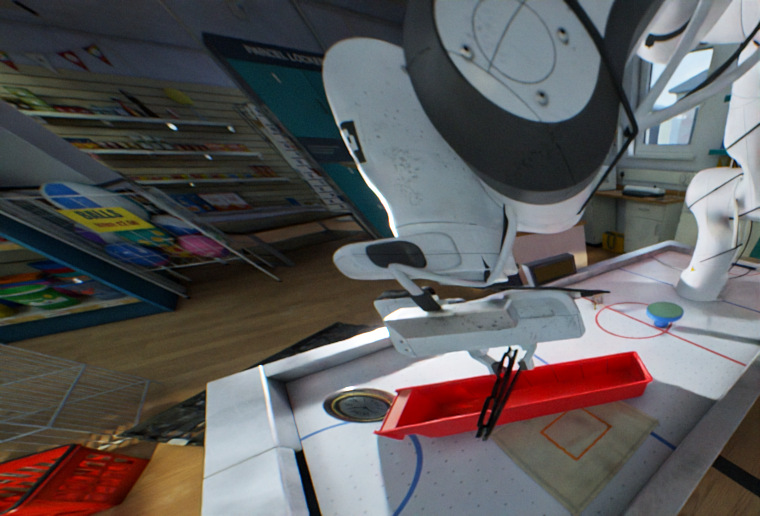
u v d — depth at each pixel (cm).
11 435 101.5
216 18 185.5
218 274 231.8
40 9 231.4
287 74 198.8
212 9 182.8
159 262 178.1
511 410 34.1
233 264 252.0
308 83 207.4
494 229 19.9
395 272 14.8
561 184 13.4
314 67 204.7
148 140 327.5
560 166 12.4
